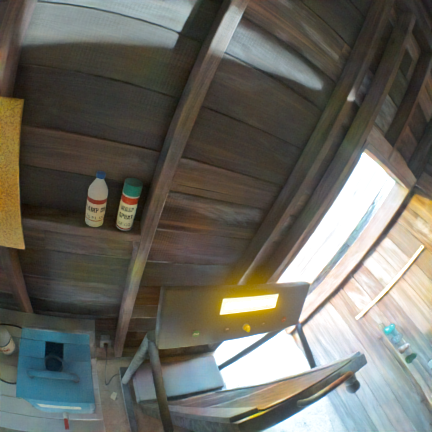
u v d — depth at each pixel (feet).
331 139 2.850
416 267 4.430
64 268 3.035
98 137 2.238
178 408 2.401
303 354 7.100
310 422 4.645
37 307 3.316
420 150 4.226
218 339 2.779
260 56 2.204
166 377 4.408
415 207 4.693
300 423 4.586
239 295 2.830
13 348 2.096
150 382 4.148
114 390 4.079
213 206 3.293
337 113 2.663
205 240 3.652
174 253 3.601
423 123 3.911
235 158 2.935
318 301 6.937
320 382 1.754
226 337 2.839
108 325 4.269
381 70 2.594
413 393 3.242
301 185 3.178
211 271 4.190
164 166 2.345
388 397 3.835
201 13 1.744
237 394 3.031
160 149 2.535
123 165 2.501
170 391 4.128
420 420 2.598
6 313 2.527
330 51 2.345
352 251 6.188
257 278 4.800
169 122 2.381
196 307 2.552
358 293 5.898
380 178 5.493
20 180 2.080
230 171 3.040
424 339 3.648
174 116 2.293
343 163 3.312
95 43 1.614
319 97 2.747
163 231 3.265
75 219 2.473
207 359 5.241
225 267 4.257
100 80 1.856
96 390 2.375
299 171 3.226
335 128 2.757
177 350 5.597
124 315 3.677
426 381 3.081
